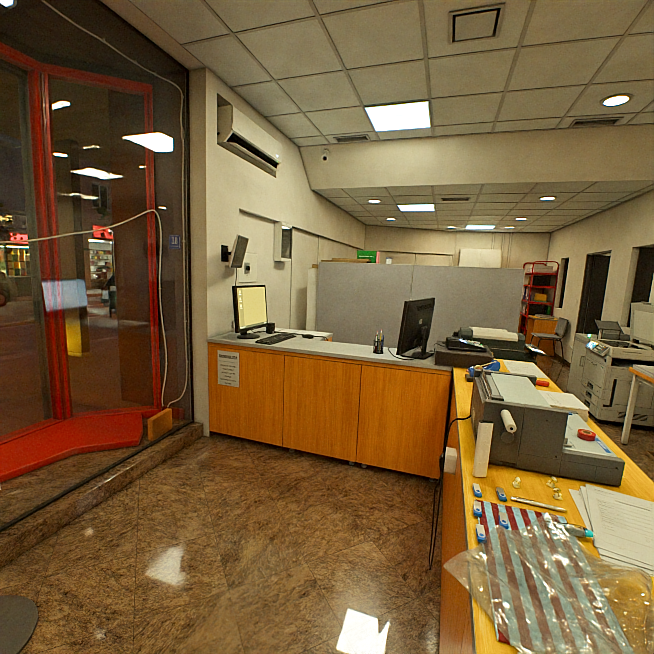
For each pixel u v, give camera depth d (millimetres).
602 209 5227
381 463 2602
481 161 3914
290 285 4615
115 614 1465
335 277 4439
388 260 4287
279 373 2777
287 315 4608
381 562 1813
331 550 1882
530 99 2910
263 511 2169
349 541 1951
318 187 4759
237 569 1733
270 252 4012
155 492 2301
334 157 4325
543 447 1059
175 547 1851
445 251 8696
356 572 1745
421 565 1801
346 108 3241
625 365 3608
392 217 6982
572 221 6428
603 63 2345
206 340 2947
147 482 2404
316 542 1935
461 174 4102
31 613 1425
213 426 3063
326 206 5494
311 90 2945
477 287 3921
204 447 2916
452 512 1408
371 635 1432
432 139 3847
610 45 2163
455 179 4173
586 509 906
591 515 878
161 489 2336
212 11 2039
